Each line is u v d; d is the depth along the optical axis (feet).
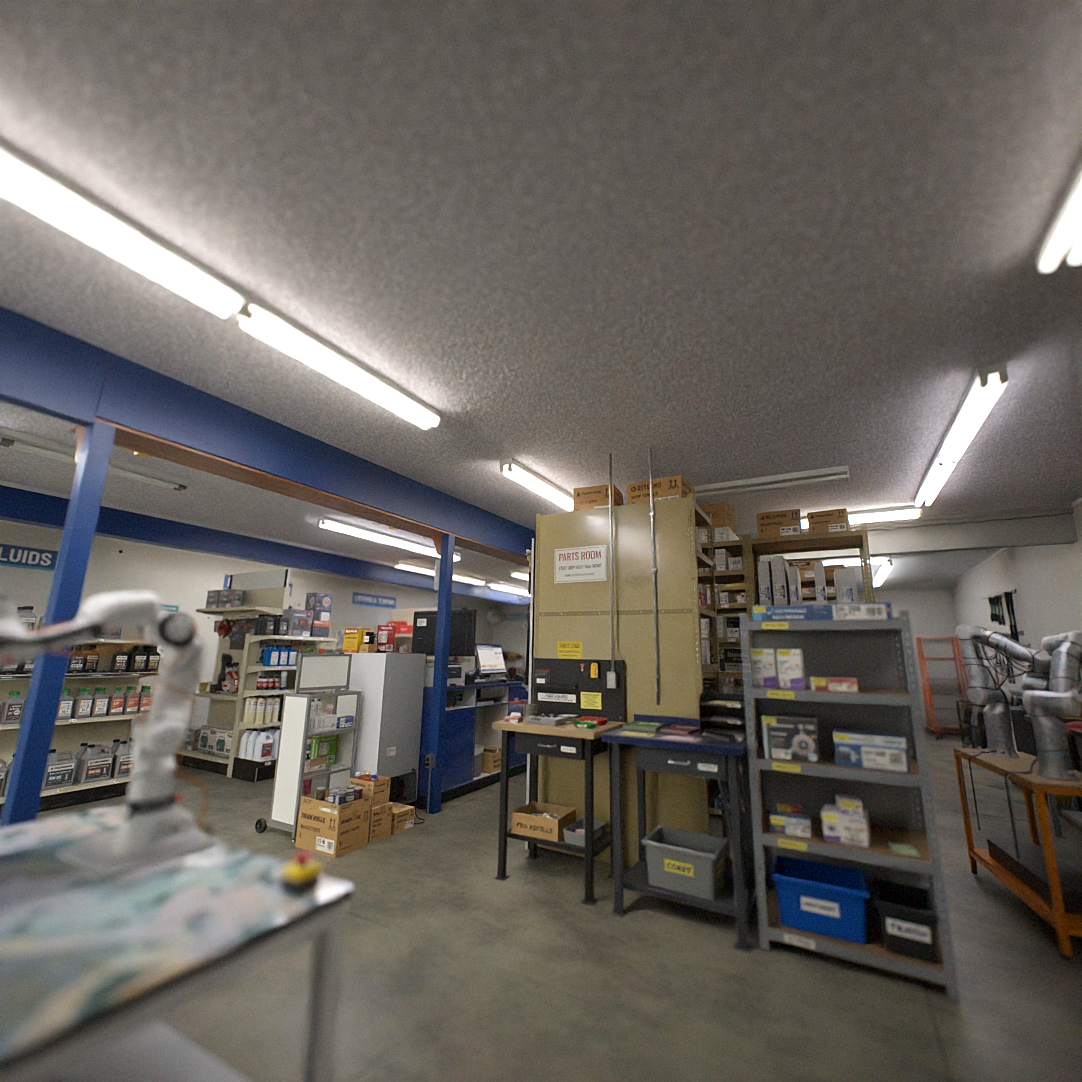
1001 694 10.609
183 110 4.633
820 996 6.813
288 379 9.241
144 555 24.107
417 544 22.843
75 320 7.664
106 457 8.303
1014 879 9.388
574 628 12.168
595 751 10.330
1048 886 8.455
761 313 7.237
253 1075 5.396
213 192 5.464
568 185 5.309
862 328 7.527
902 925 7.220
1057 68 4.184
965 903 9.487
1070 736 13.715
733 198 5.426
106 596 5.132
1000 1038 6.113
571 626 12.216
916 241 5.942
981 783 18.752
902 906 7.242
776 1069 5.595
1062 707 8.610
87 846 5.149
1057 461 12.399
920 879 8.258
